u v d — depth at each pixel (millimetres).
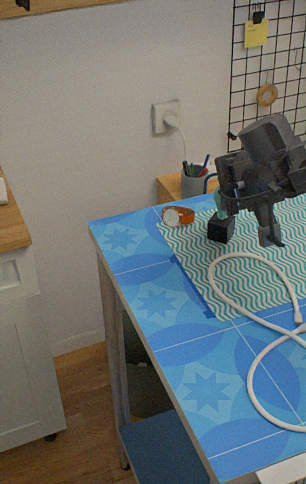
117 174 1754
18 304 1361
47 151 1616
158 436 1537
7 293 1330
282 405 815
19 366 1489
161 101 1672
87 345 2107
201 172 1607
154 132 1722
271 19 1645
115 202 1810
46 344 1472
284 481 725
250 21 1614
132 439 1532
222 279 1034
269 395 829
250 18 1635
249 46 1657
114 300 1289
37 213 1717
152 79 1621
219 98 1747
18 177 1625
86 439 1796
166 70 1622
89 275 1937
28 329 1419
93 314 2047
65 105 1560
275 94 1766
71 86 1536
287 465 743
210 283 1019
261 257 1068
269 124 803
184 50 1610
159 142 1749
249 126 852
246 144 831
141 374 1687
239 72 1723
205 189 1564
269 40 1702
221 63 1681
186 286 1024
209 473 760
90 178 1723
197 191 1630
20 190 1651
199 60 1646
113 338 1353
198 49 1625
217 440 773
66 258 1857
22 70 1459
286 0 1649
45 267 1843
